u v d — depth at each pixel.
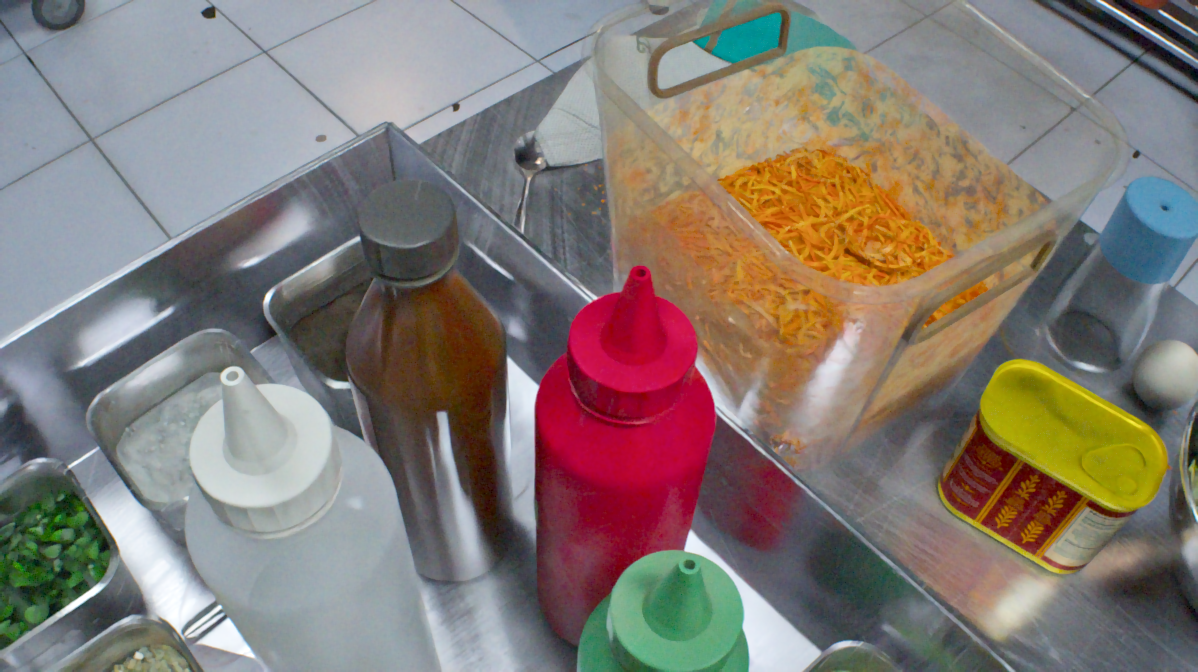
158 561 0.522
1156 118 1.734
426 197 0.359
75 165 1.538
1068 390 0.521
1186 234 0.531
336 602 0.322
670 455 0.371
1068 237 0.702
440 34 1.759
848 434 0.543
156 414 0.541
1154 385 0.586
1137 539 0.559
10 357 0.477
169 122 1.603
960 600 0.534
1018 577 0.543
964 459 0.535
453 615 0.515
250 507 0.289
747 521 0.498
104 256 1.426
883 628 0.454
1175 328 0.656
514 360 0.610
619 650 0.335
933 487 0.576
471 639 0.508
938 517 0.564
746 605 0.525
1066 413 0.512
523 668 0.500
